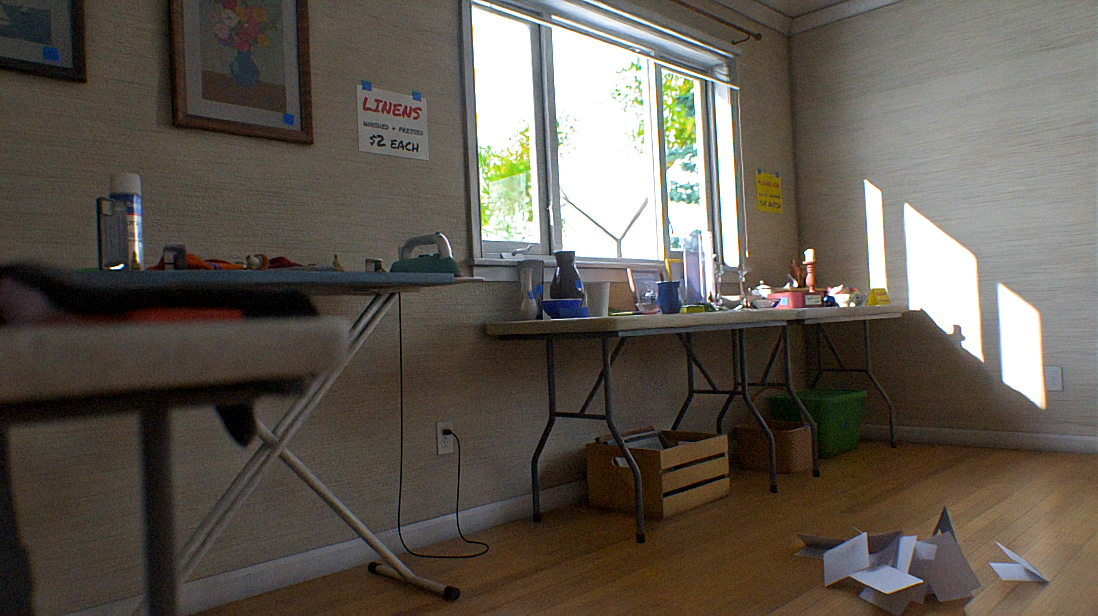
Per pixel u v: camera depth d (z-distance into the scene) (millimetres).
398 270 2418
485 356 2904
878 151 4358
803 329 4675
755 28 4445
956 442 4093
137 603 2016
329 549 2409
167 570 658
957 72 4070
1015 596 1960
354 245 2534
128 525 2021
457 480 2783
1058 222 3771
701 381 3892
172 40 2134
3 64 1852
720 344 4029
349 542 2461
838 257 4526
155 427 659
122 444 2020
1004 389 3944
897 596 1913
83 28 1977
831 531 2611
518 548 2587
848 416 4030
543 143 3343
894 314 4107
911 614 1877
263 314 727
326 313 2451
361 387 2526
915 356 4240
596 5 3380
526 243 3244
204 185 2202
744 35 4354
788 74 4699
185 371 581
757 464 3659
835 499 3049
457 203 2845
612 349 3420
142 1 2109
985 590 2010
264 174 2329
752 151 4354
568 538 2677
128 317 677
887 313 4006
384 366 2592
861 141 4422
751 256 4291
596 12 3364
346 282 1961
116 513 2003
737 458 4014
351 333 2195
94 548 1964
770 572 2228
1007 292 3928
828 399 3830
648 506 2899
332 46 2512
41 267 675
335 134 2504
